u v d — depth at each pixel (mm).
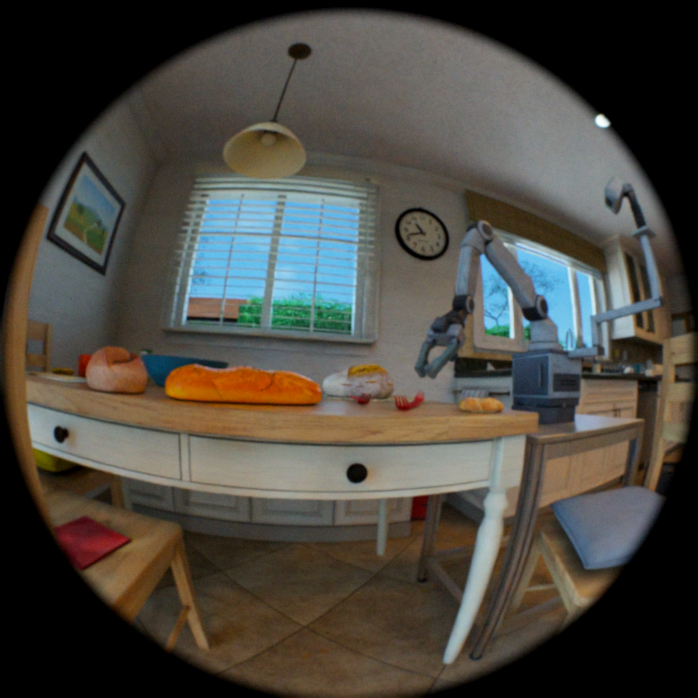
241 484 459
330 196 1852
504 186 2059
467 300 723
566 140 1293
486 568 515
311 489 480
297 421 448
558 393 751
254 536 1288
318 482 483
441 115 1428
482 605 766
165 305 1689
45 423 380
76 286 1119
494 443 551
